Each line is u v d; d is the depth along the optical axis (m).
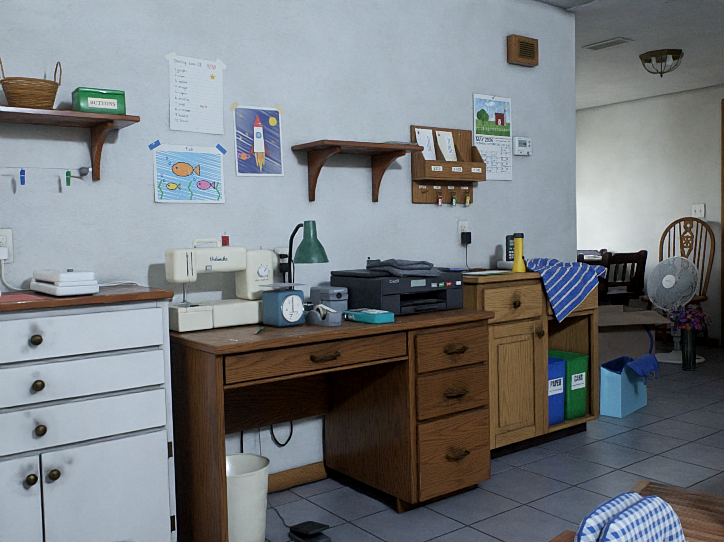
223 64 2.802
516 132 3.832
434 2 3.456
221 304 2.528
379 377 2.771
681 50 4.887
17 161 2.369
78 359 2.102
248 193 2.883
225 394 2.766
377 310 2.635
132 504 2.206
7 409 2.006
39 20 2.398
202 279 2.774
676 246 6.396
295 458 3.050
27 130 2.385
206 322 2.485
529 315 3.315
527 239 3.908
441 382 2.699
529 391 3.333
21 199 2.379
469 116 3.618
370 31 3.229
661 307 5.570
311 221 2.638
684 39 4.646
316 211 3.081
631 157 6.706
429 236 3.476
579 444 3.525
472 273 3.245
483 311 2.854
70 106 2.464
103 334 2.139
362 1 3.198
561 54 4.040
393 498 2.876
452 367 2.760
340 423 3.000
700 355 5.798
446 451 2.724
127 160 2.587
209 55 2.766
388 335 2.567
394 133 3.328
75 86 2.473
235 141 2.840
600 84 5.986
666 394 4.519
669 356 5.585
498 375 3.207
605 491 2.897
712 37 4.603
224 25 2.801
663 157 6.452
